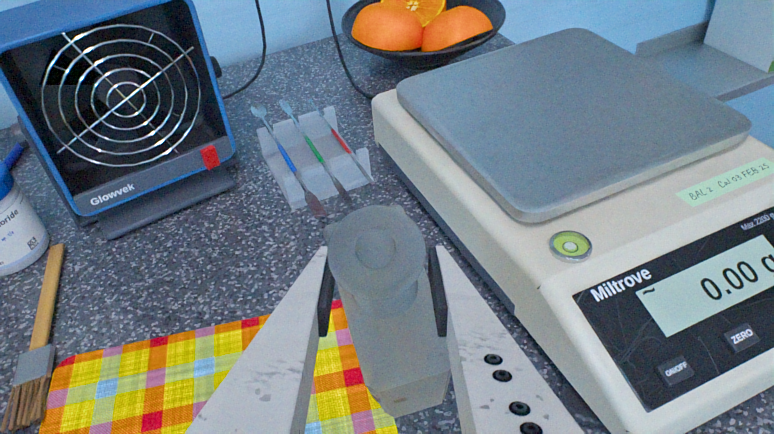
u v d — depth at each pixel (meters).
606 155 0.360
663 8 0.948
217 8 0.665
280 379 0.108
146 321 0.404
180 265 0.441
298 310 0.131
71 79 0.420
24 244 0.445
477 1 0.644
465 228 0.381
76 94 0.399
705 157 0.374
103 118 0.419
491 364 0.111
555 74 0.436
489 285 0.375
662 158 0.352
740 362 0.294
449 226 0.406
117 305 0.417
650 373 0.289
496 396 0.102
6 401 0.366
